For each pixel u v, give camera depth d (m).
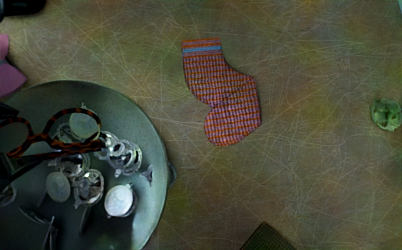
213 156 0.595
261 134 0.605
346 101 0.622
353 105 0.620
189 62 0.623
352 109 0.619
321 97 0.622
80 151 0.423
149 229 0.506
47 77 0.618
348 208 0.582
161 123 0.605
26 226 0.528
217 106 0.603
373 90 0.627
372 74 0.634
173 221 0.572
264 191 0.585
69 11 0.646
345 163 0.598
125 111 0.551
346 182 0.591
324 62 0.636
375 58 0.641
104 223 0.538
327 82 0.628
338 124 0.612
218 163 0.593
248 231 0.571
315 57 0.638
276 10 0.656
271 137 0.605
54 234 0.506
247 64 0.632
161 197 0.516
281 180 0.590
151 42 0.637
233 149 0.599
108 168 0.562
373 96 0.625
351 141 0.607
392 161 0.601
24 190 0.546
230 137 0.596
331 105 0.619
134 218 0.529
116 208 0.532
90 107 0.561
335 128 0.611
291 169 0.594
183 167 0.590
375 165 0.599
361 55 0.641
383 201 0.586
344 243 0.570
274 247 0.545
